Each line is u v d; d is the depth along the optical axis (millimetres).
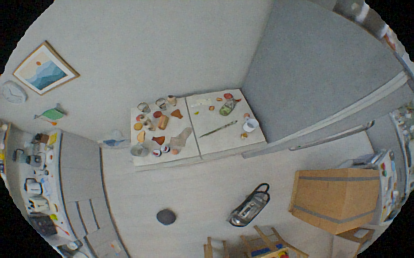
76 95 666
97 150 1538
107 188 1429
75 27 265
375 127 1620
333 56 271
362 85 219
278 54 518
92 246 573
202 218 1336
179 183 1538
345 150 1736
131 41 475
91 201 1033
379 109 185
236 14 444
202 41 592
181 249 1098
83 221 741
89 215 874
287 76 527
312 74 389
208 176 1589
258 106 905
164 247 1096
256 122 816
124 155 1666
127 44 483
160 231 1217
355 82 238
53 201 573
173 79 856
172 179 1557
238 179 1576
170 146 813
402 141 923
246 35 589
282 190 1496
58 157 844
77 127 1063
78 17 227
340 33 201
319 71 353
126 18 345
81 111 852
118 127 1356
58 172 777
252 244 1140
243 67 879
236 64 834
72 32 279
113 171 1550
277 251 608
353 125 283
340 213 618
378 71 153
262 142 837
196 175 1592
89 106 836
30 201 378
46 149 759
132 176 1542
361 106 245
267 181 1559
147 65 666
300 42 366
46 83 427
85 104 794
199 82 960
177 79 866
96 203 1089
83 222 733
